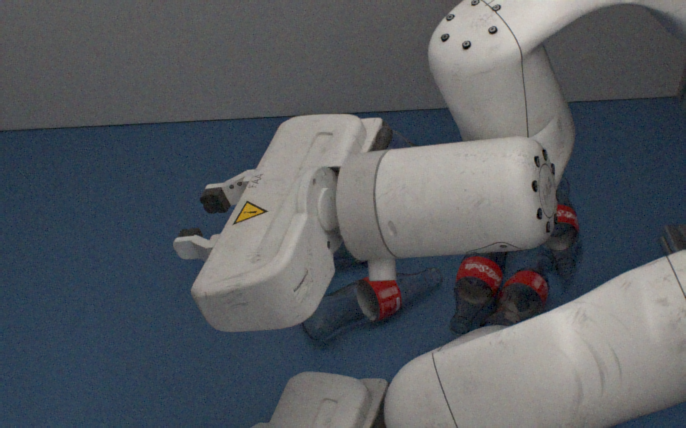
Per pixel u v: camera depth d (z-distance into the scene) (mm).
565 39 1605
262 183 849
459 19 763
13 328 1330
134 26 1512
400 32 1566
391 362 1306
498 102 758
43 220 1466
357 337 1332
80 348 1310
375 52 1583
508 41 739
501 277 1364
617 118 1653
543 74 766
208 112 1618
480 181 737
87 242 1438
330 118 886
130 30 1515
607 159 1584
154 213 1481
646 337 671
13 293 1371
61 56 1530
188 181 1529
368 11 1538
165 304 1363
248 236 802
